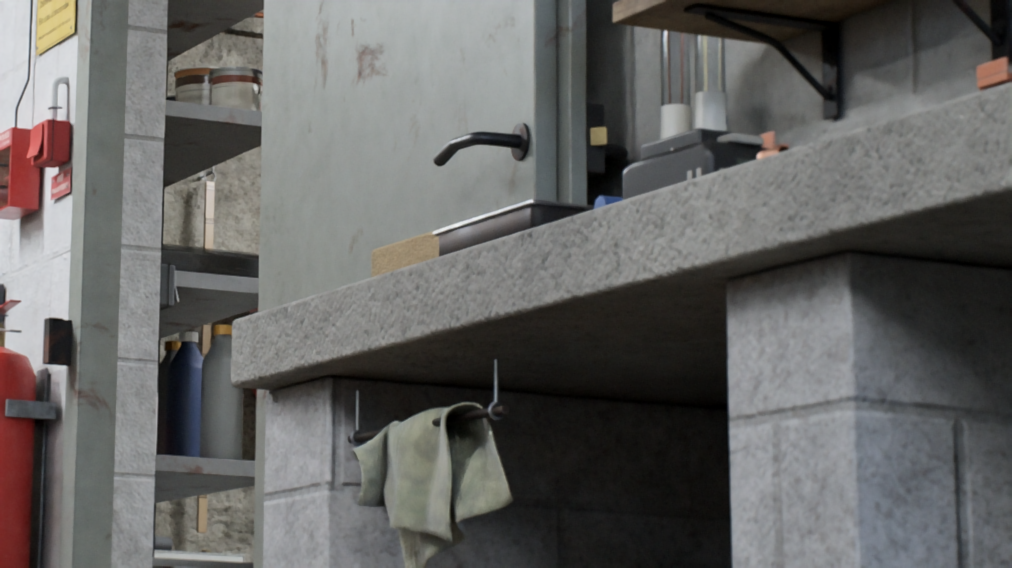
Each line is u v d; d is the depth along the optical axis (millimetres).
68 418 4819
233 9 5459
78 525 4747
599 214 2195
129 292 4866
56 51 5091
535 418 2791
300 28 3856
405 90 3479
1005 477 1980
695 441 2861
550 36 3147
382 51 3563
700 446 2863
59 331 4841
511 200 3156
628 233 2152
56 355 4830
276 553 2777
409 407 2737
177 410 5237
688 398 2816
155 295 4885
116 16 4953
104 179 4885
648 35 3203
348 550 2682
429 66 3414
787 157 1970
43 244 5056
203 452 5144
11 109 5301
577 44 3124
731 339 2080
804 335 1997
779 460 2010
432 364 2617
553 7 3155
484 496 2450
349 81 3662
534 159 3111
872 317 1960
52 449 4898
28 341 5075
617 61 3262
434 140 3379
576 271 2218
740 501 2049
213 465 5061
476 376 2693
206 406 5153
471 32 3304
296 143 3829
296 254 3789
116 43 4943
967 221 1852
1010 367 1999
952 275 1995
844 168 1907
